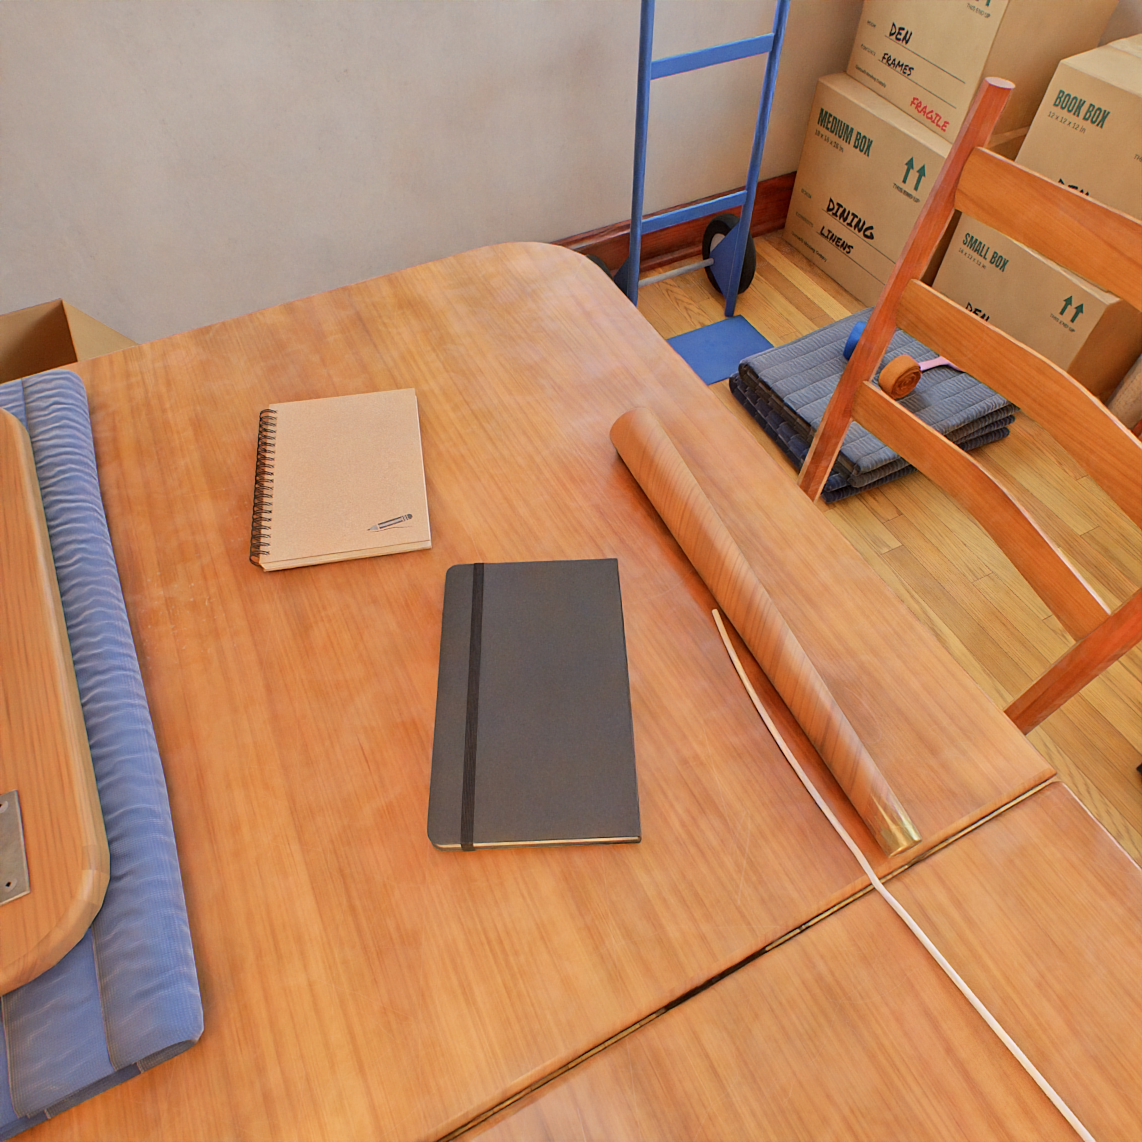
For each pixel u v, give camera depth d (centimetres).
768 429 172.0
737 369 184.7
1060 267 155.2
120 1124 38.2
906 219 177.0
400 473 61.9
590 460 64.1
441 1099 38.7
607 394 68.8
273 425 65.2
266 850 45.9
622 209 195.1
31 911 38.7
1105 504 159.7
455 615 53.6
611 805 45.7
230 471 63.9
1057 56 156.8
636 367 70.9
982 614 144.4
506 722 48.9
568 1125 38.2
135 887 41.5
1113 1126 37.9
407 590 56.7
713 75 179.0
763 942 42.8
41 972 38.5
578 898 44.1
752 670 52.5
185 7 127.0
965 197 67.7
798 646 50.5
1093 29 155.3
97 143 135.2
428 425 66.8
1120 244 58.7
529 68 159.1
